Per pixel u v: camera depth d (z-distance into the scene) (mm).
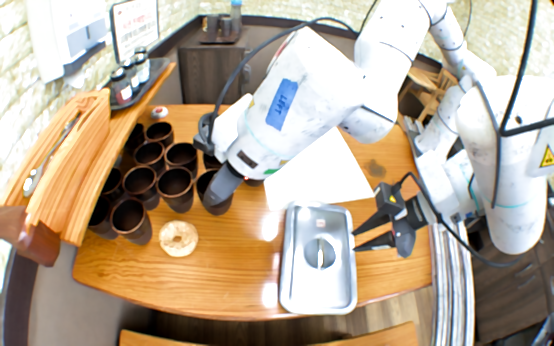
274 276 429
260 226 505
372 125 317
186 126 713
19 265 185
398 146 779
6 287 132
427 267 454
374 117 309
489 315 696
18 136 218
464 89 492
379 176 655
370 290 417
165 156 490
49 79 260
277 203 551
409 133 836
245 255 454
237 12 1229
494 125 104
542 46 422
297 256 440
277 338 885
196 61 1165
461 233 494
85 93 326
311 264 447
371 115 307
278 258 457
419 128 850
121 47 550
